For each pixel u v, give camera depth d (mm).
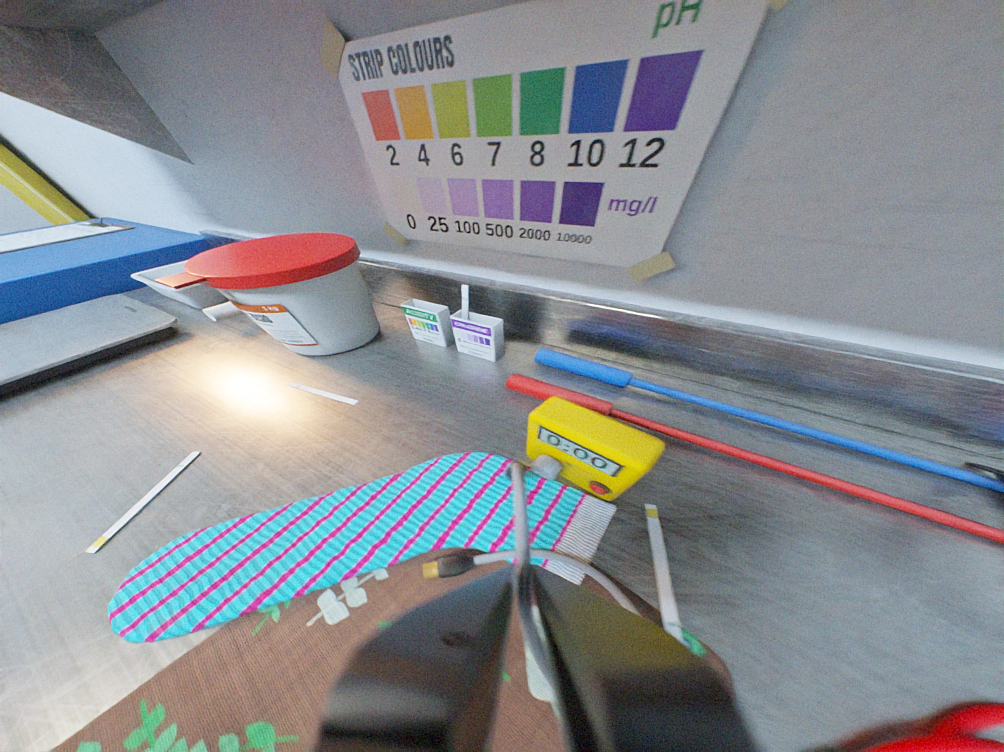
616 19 160
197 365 361
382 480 228
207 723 138
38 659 160
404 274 387
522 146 226
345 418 284
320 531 201
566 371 324
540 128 212
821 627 156
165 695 146
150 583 181
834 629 155
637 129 189
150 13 292
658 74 168
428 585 177
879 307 205
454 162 260
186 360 371
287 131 324
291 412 294
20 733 140
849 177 167
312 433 272
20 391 337
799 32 141
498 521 199
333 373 338
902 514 197
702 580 174
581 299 296
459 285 354
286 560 188
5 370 329
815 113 156
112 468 252
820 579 172
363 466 243
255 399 310
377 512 208
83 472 250
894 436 244
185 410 302
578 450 174
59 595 182
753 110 165
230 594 175
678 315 265
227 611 169
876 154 157
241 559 190
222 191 475
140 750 133
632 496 214
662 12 151
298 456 253
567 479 227
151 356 381
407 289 409
